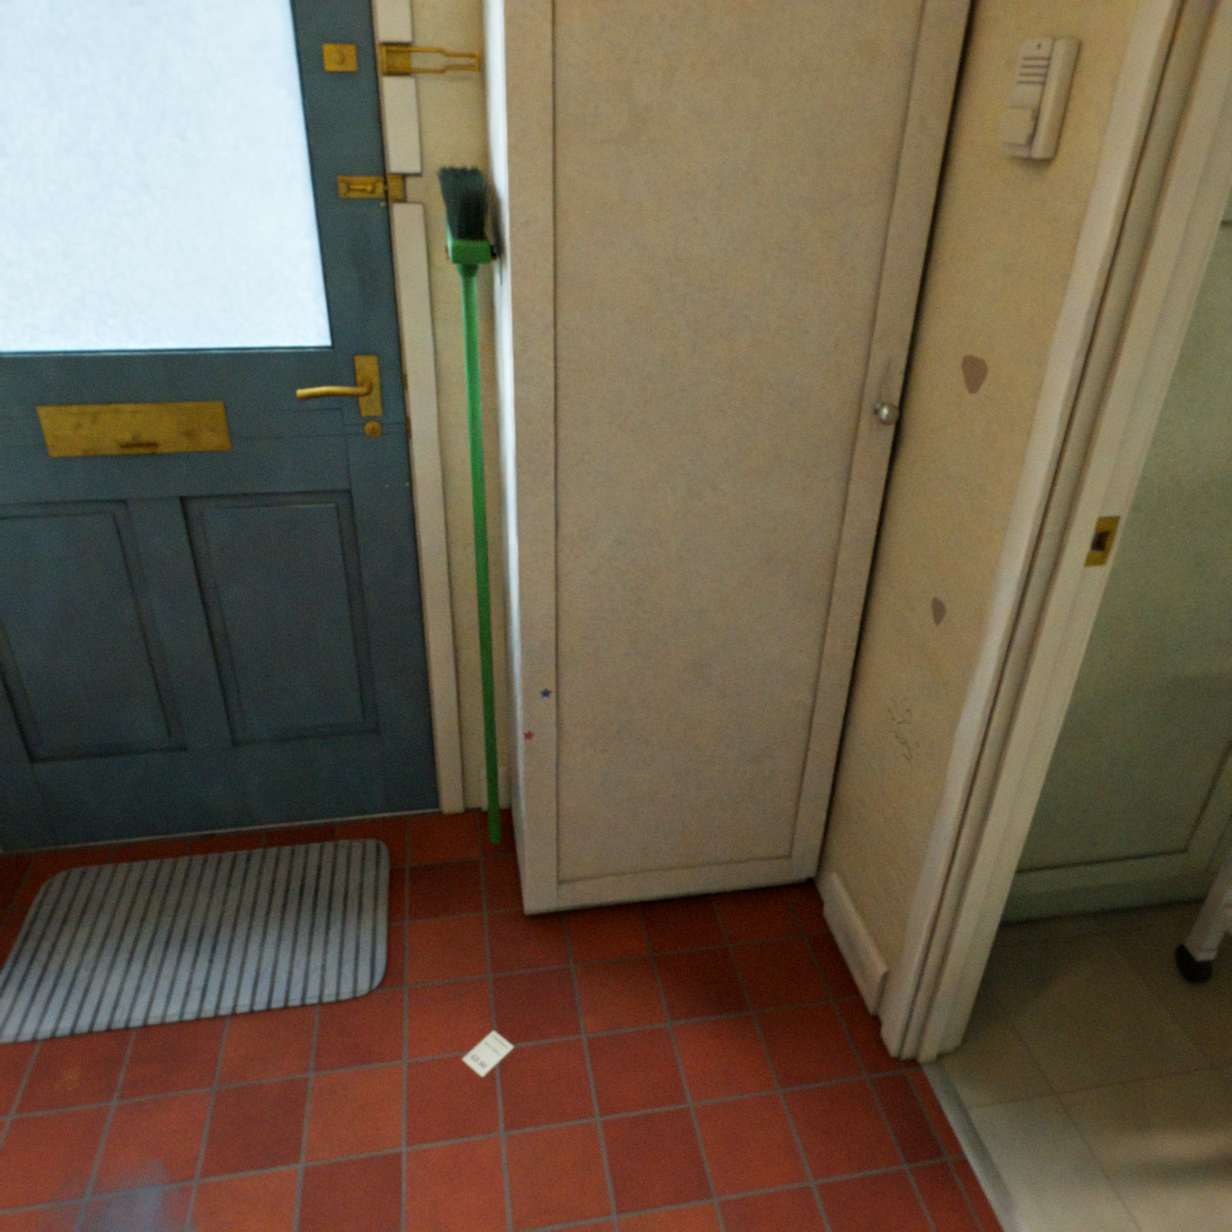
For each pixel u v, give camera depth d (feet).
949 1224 4.729
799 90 4.097
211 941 6.096
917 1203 4.813
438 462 5.834
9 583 5.800
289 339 5.441
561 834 5.938
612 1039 5.576
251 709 6.528
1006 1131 5.153
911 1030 5.379
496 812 6.498
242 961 5.968
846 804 6.044
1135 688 5.289
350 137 4.949
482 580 5.618
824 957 6.133
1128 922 6.454
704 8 3.883
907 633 5.078
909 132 4.236
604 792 5.832
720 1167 4.945
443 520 6.026
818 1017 5.744
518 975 5.950
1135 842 5.941
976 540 4.355
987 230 4.109
